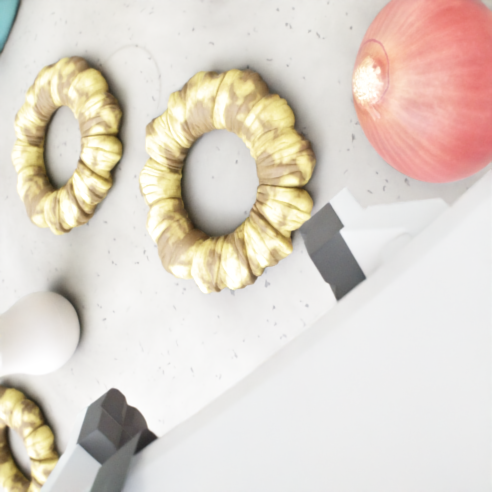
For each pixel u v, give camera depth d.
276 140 0.206
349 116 0.212
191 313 0.257
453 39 0.126
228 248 0.222
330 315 0.055
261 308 0.239
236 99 0.211
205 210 0.248
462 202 0.051
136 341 0.276
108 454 0.106
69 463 0.101
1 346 0.230
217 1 0.234
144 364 0.275
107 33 0.267
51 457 0.312
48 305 0.267
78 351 0.299
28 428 0.305
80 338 0.296
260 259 0.216
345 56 0.209
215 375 0.254
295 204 0.207
